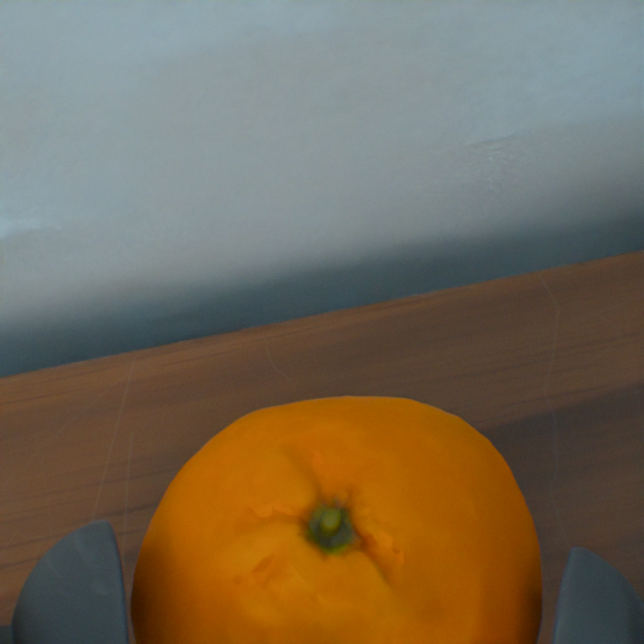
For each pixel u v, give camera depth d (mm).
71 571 138
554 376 199
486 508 146
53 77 192
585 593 137
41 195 221
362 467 141
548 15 202
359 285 277
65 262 243
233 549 136
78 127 205
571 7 202
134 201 228
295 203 240
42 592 138
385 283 278
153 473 196
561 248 280
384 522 136
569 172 250
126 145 212
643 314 204
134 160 217
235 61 198
